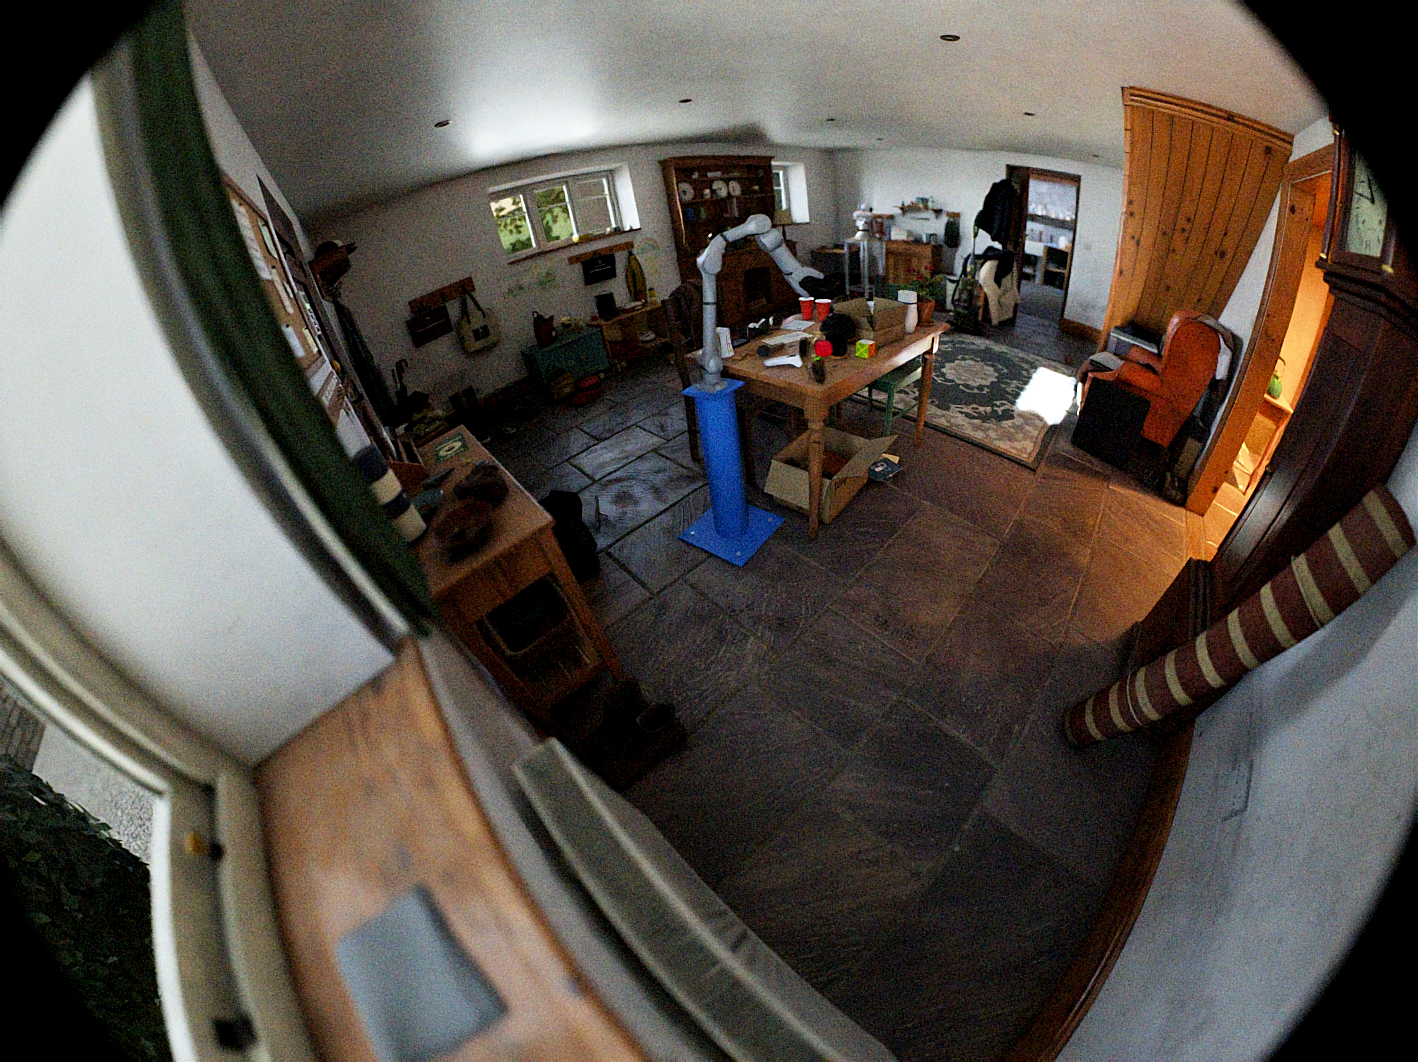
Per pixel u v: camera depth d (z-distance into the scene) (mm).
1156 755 848
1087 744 928
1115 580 1389
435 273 2826
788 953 792
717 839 1061
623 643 1633
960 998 585
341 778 367
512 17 635
